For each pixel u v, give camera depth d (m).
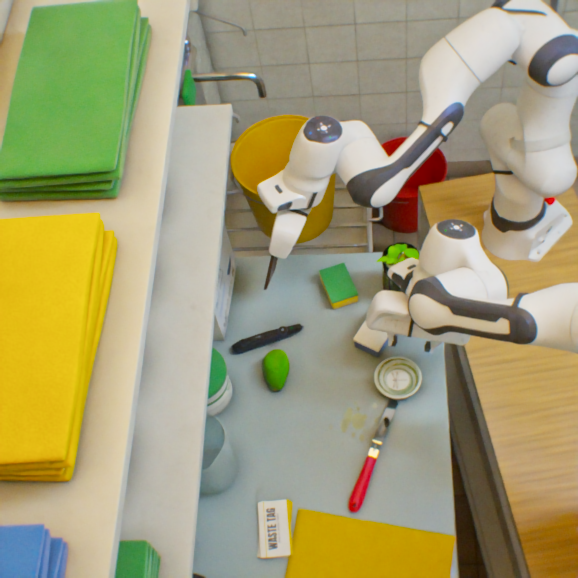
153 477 1.275
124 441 0.938
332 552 1.717
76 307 0.961
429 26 2.695
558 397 2.016
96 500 0.908
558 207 2.200
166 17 1.275
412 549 1.704
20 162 1.082
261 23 2.706
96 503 0.906
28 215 1.112
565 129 1.865
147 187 1.115
